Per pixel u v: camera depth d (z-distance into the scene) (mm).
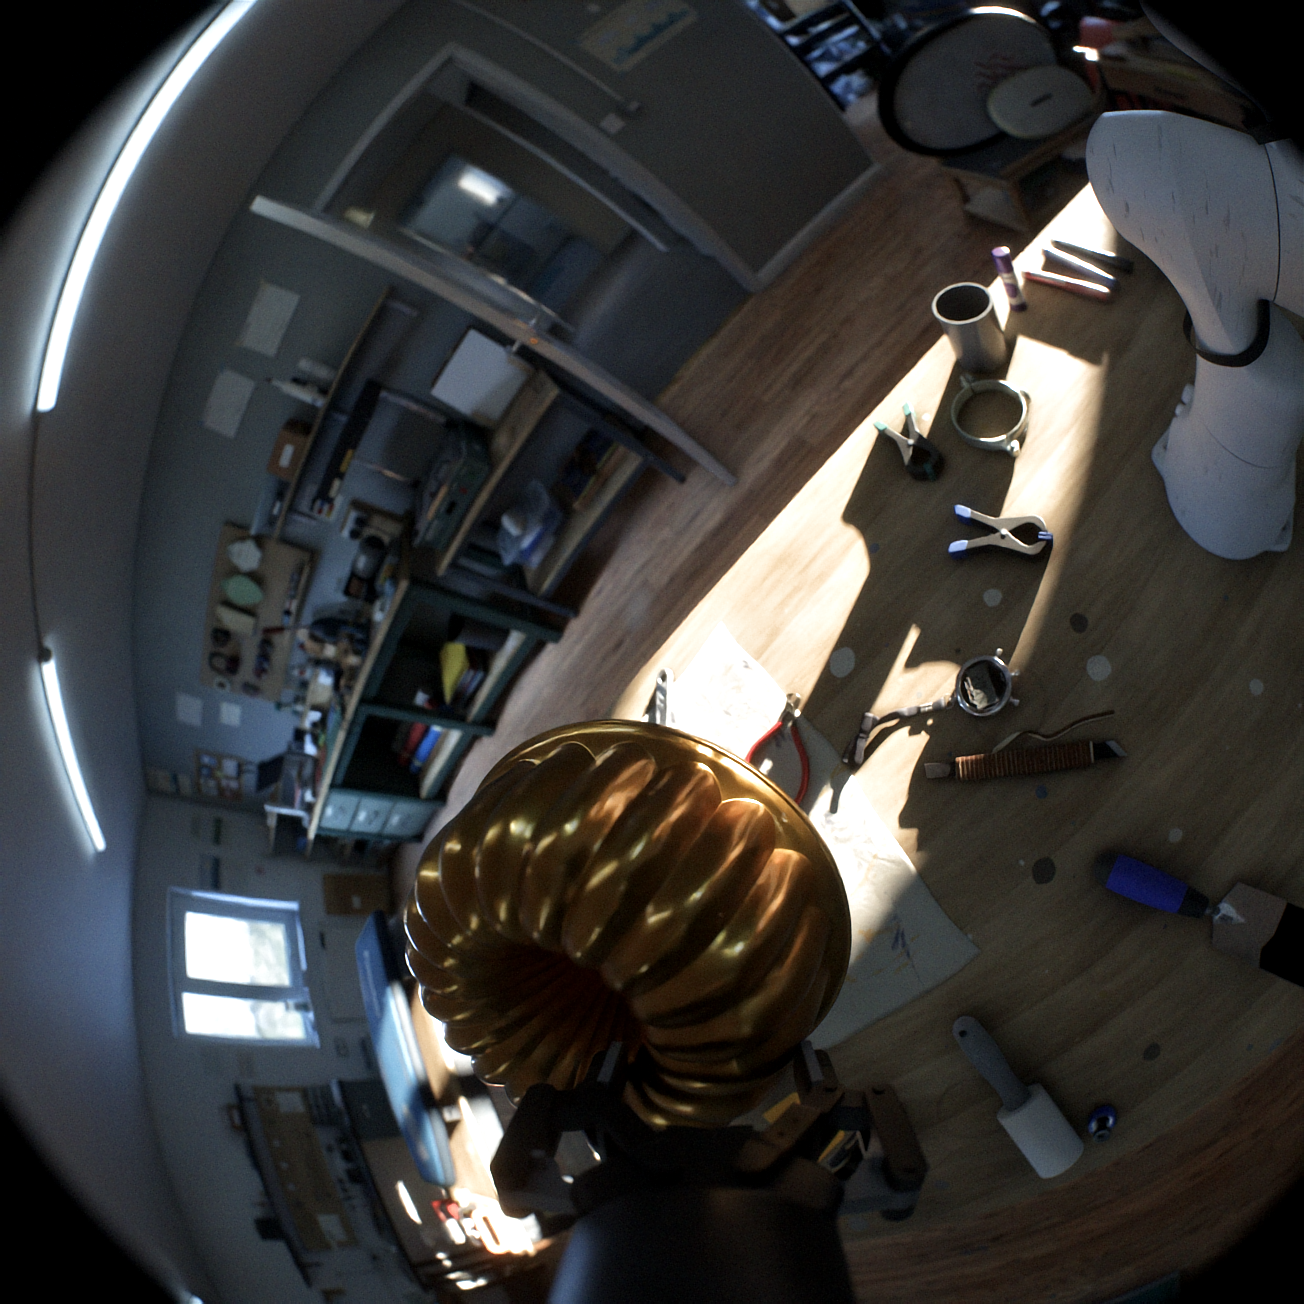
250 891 2751
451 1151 1032
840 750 539
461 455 1777
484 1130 1016
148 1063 1141
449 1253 1518
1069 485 405
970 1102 318
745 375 2081
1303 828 169
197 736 2441
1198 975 212
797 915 201
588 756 258
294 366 1498
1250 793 225
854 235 1797
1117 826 319
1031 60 512
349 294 1409
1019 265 453
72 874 898
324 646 2263
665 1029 165
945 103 813
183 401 1261
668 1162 100
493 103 1678
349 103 732
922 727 481
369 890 3566
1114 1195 393
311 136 767
